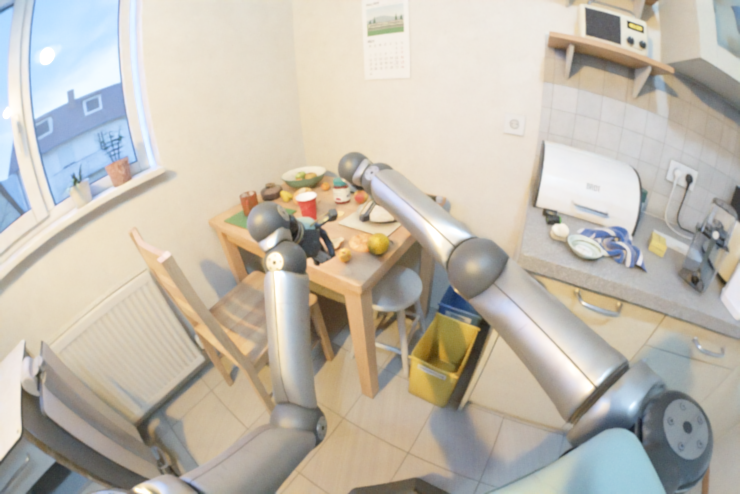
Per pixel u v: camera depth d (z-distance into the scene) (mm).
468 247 369
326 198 1226
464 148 1069
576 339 215
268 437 278
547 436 871
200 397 1075
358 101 1204
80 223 568
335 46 1090
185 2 589
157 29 561
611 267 468
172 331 957
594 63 594
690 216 583
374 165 522
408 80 1028
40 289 417
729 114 276
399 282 1178
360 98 1190
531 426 935
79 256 582
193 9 640
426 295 1467
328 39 1083
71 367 488
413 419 1048
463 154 1085
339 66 1144
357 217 1031
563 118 775
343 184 1149
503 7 660
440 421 1029
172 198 929
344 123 1312
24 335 322
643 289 395
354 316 834
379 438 978
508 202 1081
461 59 868
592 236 558
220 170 1109
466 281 357
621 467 69
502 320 293
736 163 330
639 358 481
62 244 505
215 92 936
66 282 533
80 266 590
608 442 87
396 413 1078
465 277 357
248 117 1142
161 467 554
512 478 748
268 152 1326
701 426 69
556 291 564
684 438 73
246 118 1135
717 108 315
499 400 877
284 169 1463
